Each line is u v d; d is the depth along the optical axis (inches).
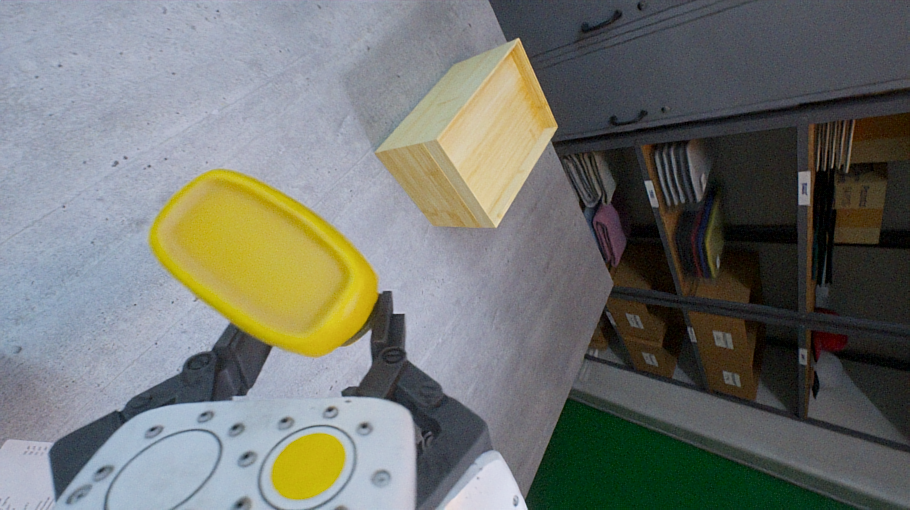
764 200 64.16
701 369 80.10
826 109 35.29
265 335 4.34
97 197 14.91
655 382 94.72
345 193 22.34
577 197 64.70
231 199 4.65
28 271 13.75
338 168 21.94
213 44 17.32
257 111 18.77
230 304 4.34
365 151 23.11
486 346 32.31
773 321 58.78
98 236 14.99
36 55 13.59
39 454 14.18
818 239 54.01
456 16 27.74
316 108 20.84
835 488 69.17
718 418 83.06
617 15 37.76
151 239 4.37
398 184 24.97
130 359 15.89
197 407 5.09
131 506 3.91
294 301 4.48
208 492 4.02
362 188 23.11
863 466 67.45
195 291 4.35
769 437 76.58
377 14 23.16
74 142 14.38
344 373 22.96
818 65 33.00
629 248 85.25
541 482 99.65
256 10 18.48
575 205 41.74
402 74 24.70
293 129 20.04
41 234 13.92
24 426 13.89
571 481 96.29
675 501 83.38
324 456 4.43
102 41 14.76
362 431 4.73
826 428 72.40
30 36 13.46
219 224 4.55
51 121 13.93
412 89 25.33
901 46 29.55
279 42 19.30
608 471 93.70
